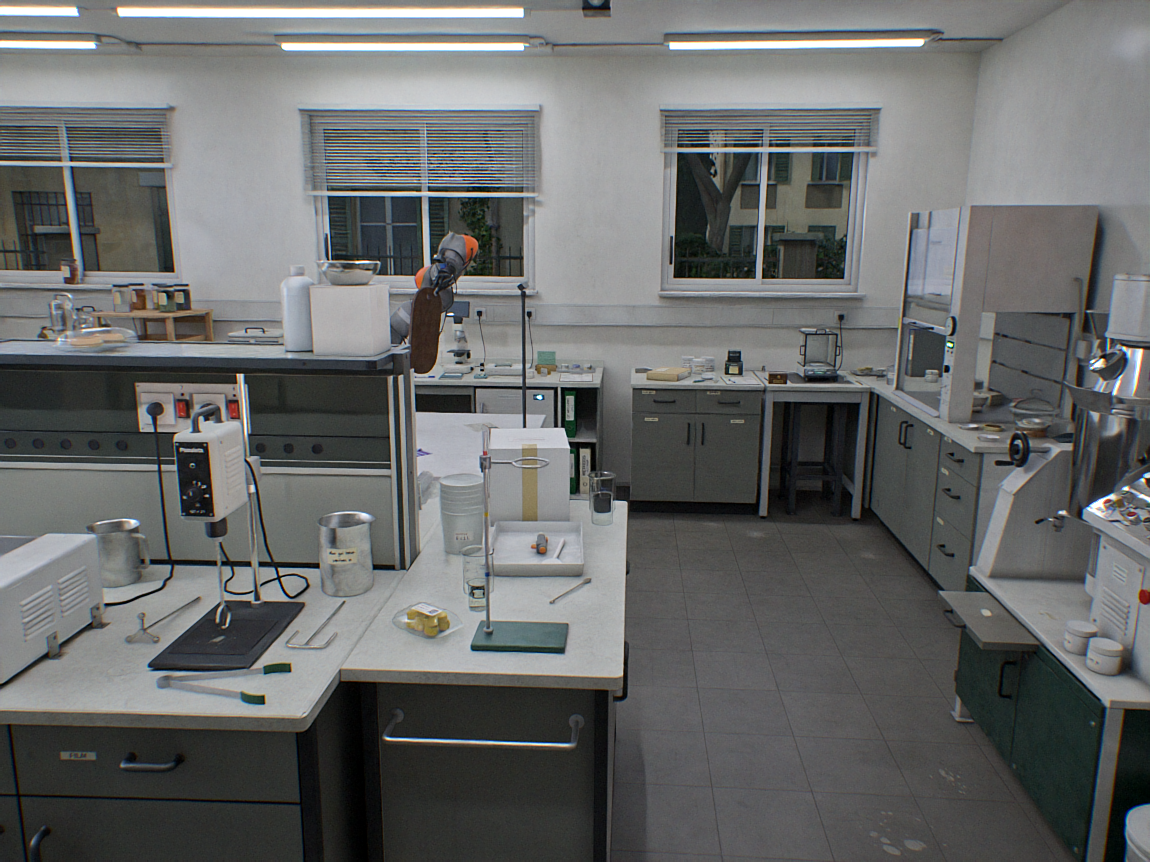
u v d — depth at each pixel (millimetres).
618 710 3382
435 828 1973
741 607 4345
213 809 1735
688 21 4960
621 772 2989
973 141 5837
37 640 1838
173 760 1694
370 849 1962
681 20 4939
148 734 1708
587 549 2553
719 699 3469
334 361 2169
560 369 6157
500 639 1936
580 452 5799
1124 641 2487
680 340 6260
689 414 5641
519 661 1869
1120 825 2388
